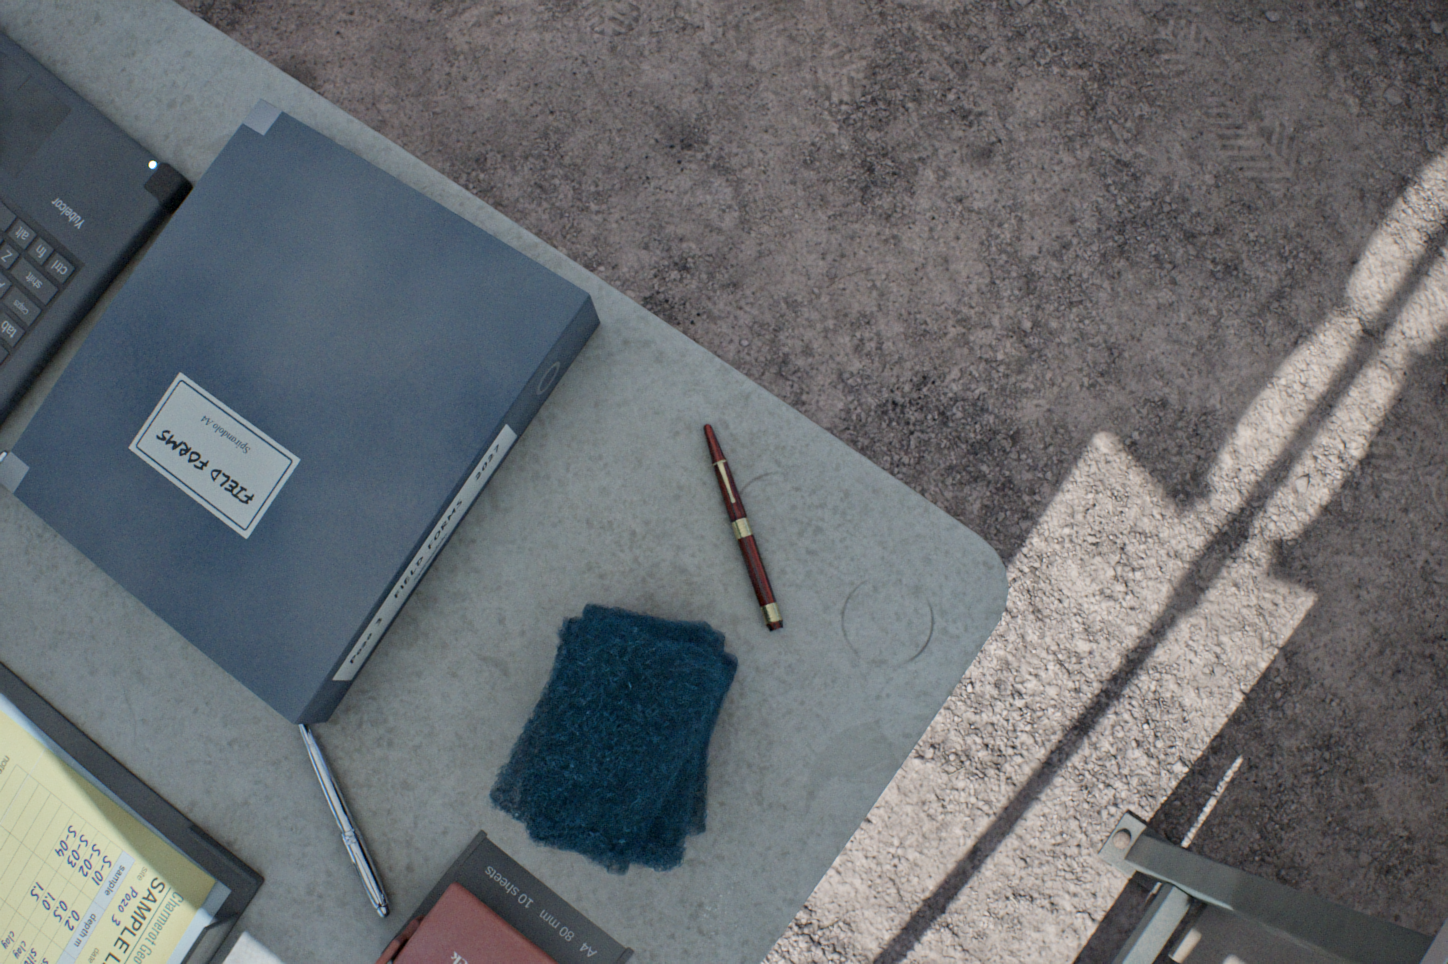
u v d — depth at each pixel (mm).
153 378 798
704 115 1644
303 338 792
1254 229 1611
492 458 798
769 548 818
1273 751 1513
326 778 789
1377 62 1645
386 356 784
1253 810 1503
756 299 1606
